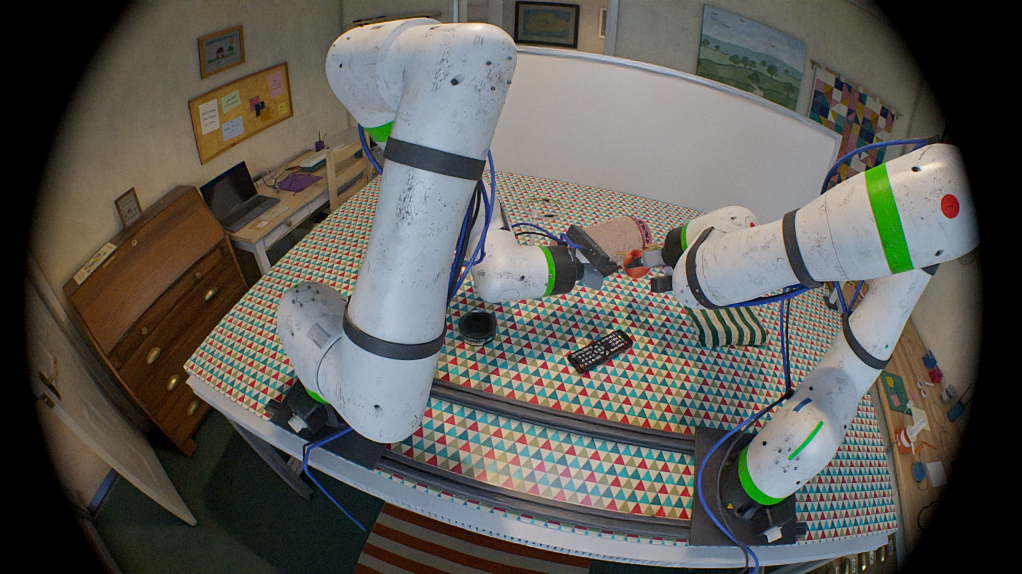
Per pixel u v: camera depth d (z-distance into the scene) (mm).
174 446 1369
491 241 721
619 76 1190
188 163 1430
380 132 484
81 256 876
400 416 447
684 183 1377
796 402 431
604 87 1236
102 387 1040
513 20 2828
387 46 332
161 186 1297
